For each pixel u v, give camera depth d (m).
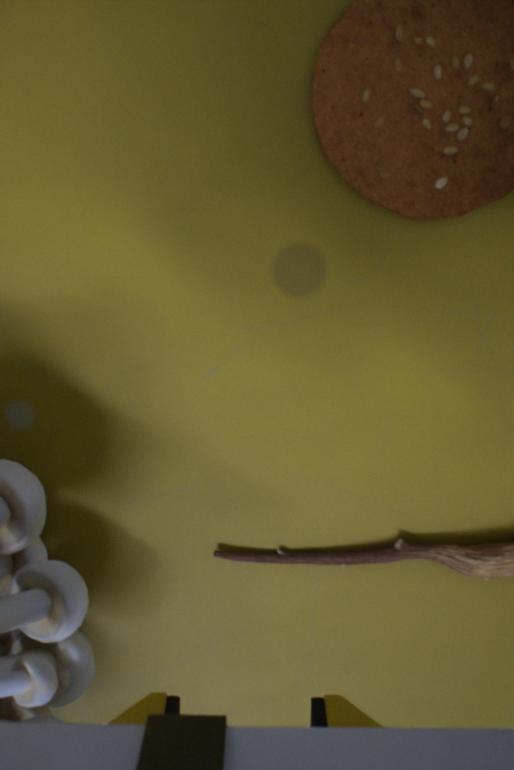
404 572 0.276
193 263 0.265
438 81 0.255
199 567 0.276
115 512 0.274
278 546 0.275
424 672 0.280
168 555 0.276
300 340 0.268
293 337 0.267
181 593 0.277
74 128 0.261
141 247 0.265
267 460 0.272
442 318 0.267
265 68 0.258
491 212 0.263
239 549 0.275
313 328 0.267
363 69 0.255
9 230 0.264
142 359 0.268
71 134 0.261
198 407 0.270
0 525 0.244
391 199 0.259
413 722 0.282
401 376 0.269
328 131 0.257
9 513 0.246
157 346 0.268
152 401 0.270
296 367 0.269
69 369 0.269
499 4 0.253
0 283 0.266
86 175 0.262
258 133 0.260
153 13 0.257
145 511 0.274
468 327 0.267
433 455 0.271
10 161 0.262
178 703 0.190
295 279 0.265
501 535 0.274
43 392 0.270
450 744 0.120
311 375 0.269
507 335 0.267
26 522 0.245
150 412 0.270
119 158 0.262
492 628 0.278
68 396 0.270
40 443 0.272
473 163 0.258
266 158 0.261
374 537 0.275
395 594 0.277
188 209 0.263
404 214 0.260
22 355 0.269
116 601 0.277
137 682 0.281
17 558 0.258
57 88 0.259
